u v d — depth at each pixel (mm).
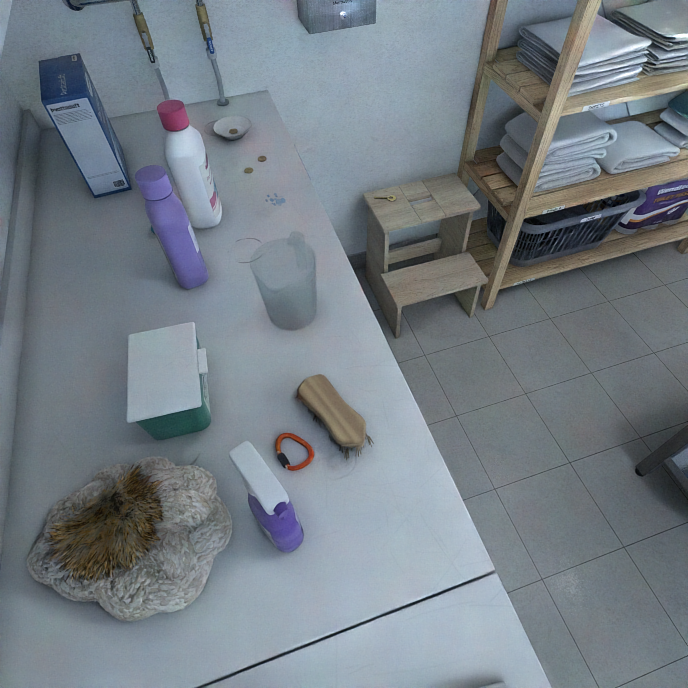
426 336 2047
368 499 744
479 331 2057
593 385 1888
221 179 1241
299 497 748
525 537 1558
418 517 727
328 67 1525
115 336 944
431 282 1907
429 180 1907
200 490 711
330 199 1930
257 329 947
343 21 1325
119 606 623
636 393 1863
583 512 1602
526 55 1552
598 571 1496
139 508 645
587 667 1352
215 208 1096
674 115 1899
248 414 836
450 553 696
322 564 691
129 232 1126
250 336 937
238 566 691
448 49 1606
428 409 1840
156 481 685
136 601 624
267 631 643
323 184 1863
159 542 660
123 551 629
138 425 828
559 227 1892
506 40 1647
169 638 641
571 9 1637
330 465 778
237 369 892
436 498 743
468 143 1875
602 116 2052
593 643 1385
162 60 1364
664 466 1689
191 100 1471
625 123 1934
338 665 619
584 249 2119
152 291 1013
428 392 1884
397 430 812
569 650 1376
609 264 2276
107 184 1189
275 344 925
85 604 667
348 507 738
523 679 607
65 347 931
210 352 917
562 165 1722
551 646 1383
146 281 1031
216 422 828
